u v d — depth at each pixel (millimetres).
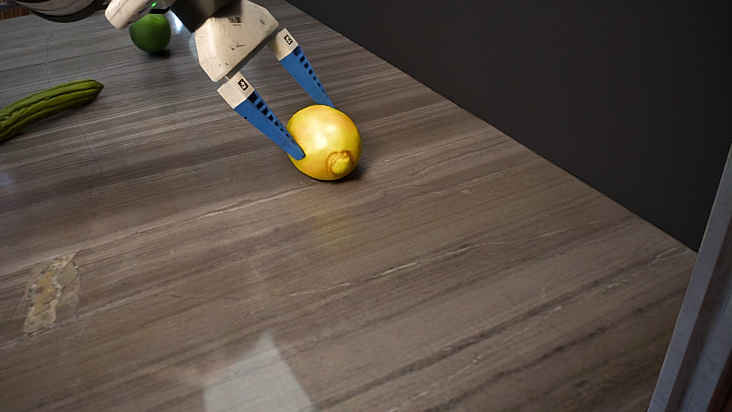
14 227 611
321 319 487
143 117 814
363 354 455
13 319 500
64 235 596
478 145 712
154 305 508
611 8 541
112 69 968
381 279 524
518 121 703
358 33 997
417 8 821
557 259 536
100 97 877
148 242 582
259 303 506
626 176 583
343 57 966
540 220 585
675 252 537
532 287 508
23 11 4010
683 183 527
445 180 652
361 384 432
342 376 439
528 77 666
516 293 503
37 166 715
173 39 1077
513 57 678
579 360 441
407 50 876
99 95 883
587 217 586
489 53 713
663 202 552
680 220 541
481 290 508
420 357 451
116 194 656
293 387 432
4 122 760
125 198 648
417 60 860
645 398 411
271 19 643
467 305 494
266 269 542
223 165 698
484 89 742
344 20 1029
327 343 466
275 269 541
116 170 699
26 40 1117
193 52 1016
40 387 439
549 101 648
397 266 538
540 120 669
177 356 460
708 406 192
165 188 662
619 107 566
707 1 459
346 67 930
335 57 967
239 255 560
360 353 456
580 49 588
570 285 508
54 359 462
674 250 540
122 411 420
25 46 1088
